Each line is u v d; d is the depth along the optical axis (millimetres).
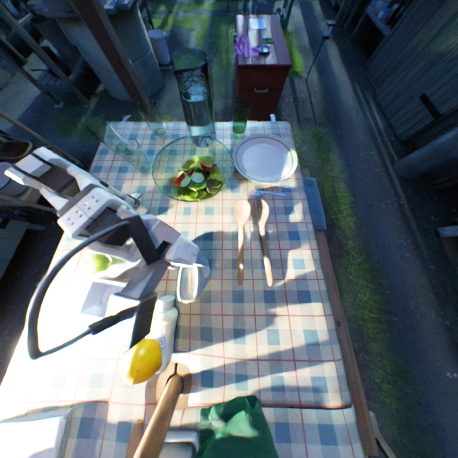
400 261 1051
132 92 867
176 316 285
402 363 848
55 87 1478
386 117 1587
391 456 483
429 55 1235
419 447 731
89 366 277
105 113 1613
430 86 1229
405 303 956
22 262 1051
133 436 241
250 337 293
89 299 280
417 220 1162
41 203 1219
